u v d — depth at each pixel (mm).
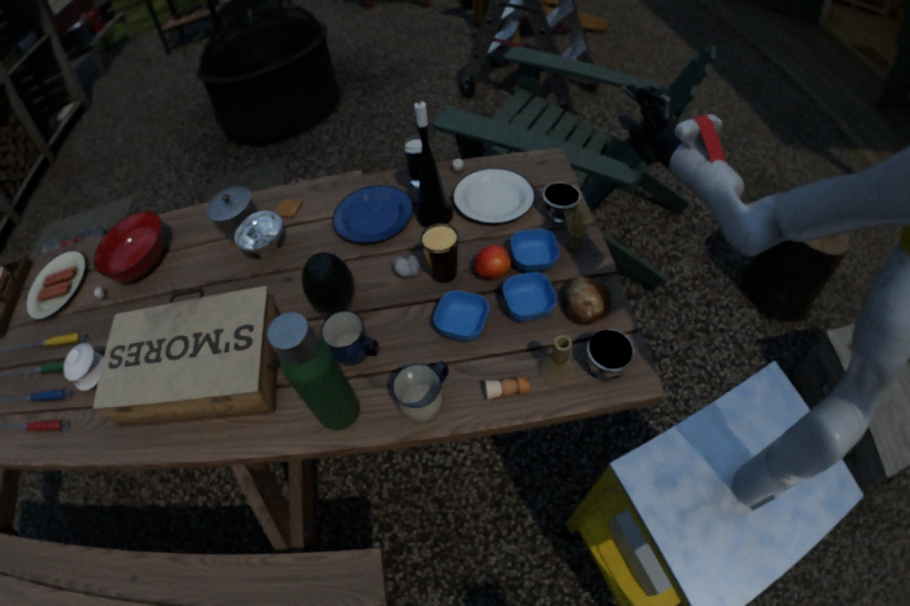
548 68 1964
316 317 1057
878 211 374
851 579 1151
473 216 1167
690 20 3533
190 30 4335
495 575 1375
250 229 1161
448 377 948
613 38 3276
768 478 691
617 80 1866
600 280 1053
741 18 3638
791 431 621
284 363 735
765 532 748
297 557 1041
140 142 3013
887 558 1150
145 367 893
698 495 813
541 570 1371
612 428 1620
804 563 1235
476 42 2542
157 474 1618
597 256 1091
